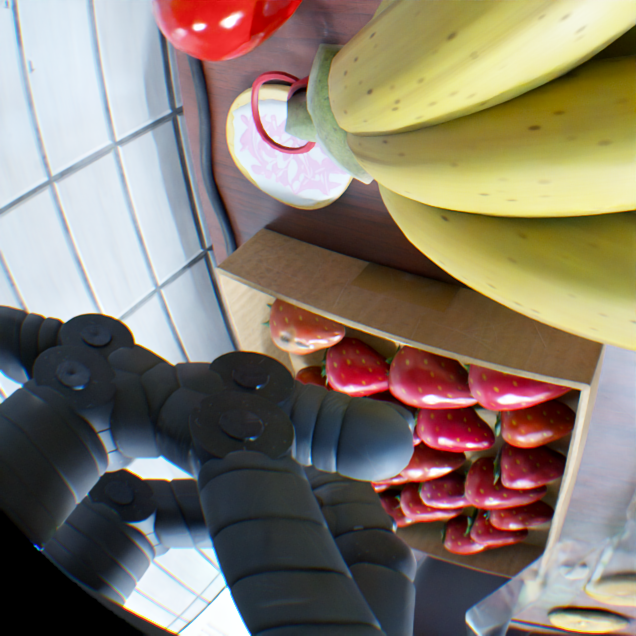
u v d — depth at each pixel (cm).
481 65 10.8
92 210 25.5
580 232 12.7
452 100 11.5
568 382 21.2
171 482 8.4
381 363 28.0
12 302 19.2
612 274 12.2
